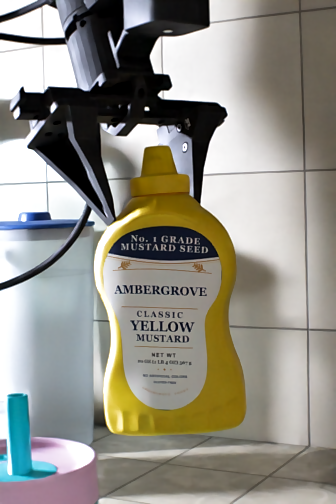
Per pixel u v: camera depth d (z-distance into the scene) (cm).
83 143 59.4
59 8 66.3
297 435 92.5
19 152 107.5
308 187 90.4
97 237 102.8
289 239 91.7
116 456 90.3
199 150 64.6
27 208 107.4
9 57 107.4
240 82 93.3
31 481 37.8
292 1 90.0
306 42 89.6
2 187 109.0
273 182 92.2
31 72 106.0
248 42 92.6
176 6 57.1
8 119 108.0
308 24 89.3
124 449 92.8
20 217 93.6
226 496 76.8
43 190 106.1
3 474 40.5
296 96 90.4
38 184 106.4
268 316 93.3
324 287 90.2
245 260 94.2
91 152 59.6
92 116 59.3
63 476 38.6
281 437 93.4
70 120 58.6
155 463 87.4
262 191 92.8
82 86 63.6
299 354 91.9
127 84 63.5
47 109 59.0
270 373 93.6
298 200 91.0
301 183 90.7
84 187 61.4
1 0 107.6
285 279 92.2
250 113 92.9
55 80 104.4
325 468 83.8
